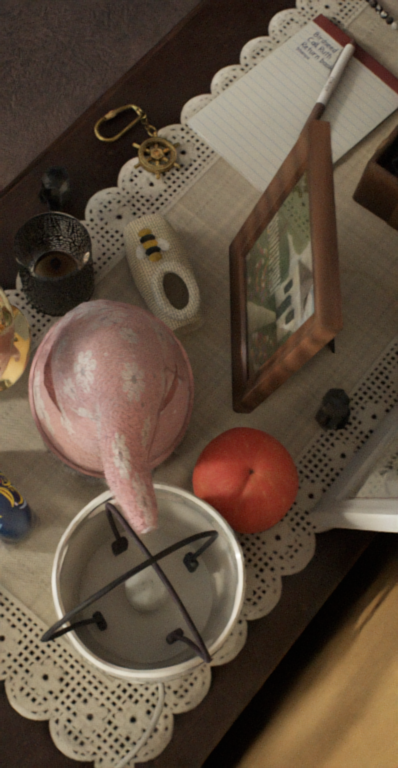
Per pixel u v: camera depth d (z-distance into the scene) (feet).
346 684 1.891
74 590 2.332
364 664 1.874
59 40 6.016
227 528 2.074
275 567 2.470
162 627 2.350
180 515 2.323
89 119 2.874
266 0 3.063
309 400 2.625
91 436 2.095
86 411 1.924
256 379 2.430
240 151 2.848
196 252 2.749
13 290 2.671
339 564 2.488
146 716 2.330
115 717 2.324
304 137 2.180
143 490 1.521
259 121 2.887
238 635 2.408
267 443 2.337
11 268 2.698
